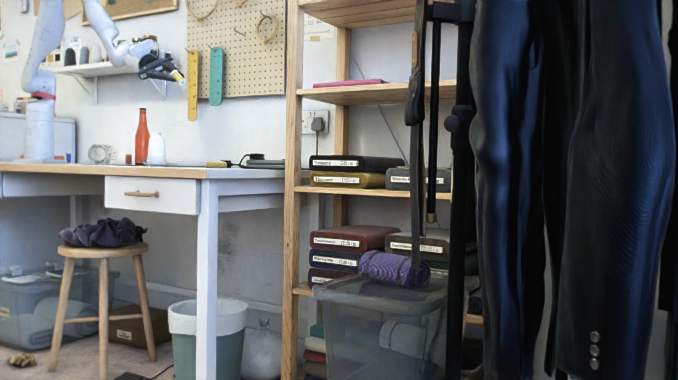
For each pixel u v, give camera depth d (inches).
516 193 29.54
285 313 69.56
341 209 78.56
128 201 65.72
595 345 25.18
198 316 61.69
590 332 25.54
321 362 69.37
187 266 97.42
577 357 26.38
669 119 23.66
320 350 69.03
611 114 24.94
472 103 46.02
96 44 101.54
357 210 79.89
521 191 29.61
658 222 23.61
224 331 67.67
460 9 40.32
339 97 70.01
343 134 78.08
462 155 40.97
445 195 58.68
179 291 94.74
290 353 69.40
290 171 68.53
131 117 103.68
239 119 90.50
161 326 92.97
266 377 76.36
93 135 109.44
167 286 96.19
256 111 88.68
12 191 81.91
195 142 95.61
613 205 24.45
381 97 69.04
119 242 78.28
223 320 67.38
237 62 89.15
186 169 60.29
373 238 66.49
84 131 110.83
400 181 61.82
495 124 29.45
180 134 97.37
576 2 34.70
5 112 100.50
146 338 84.50
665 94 23.97
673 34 26.55
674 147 23.50
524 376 29.85
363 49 78.64
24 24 120.16
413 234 41.67
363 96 68.49
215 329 62.30
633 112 23.97
